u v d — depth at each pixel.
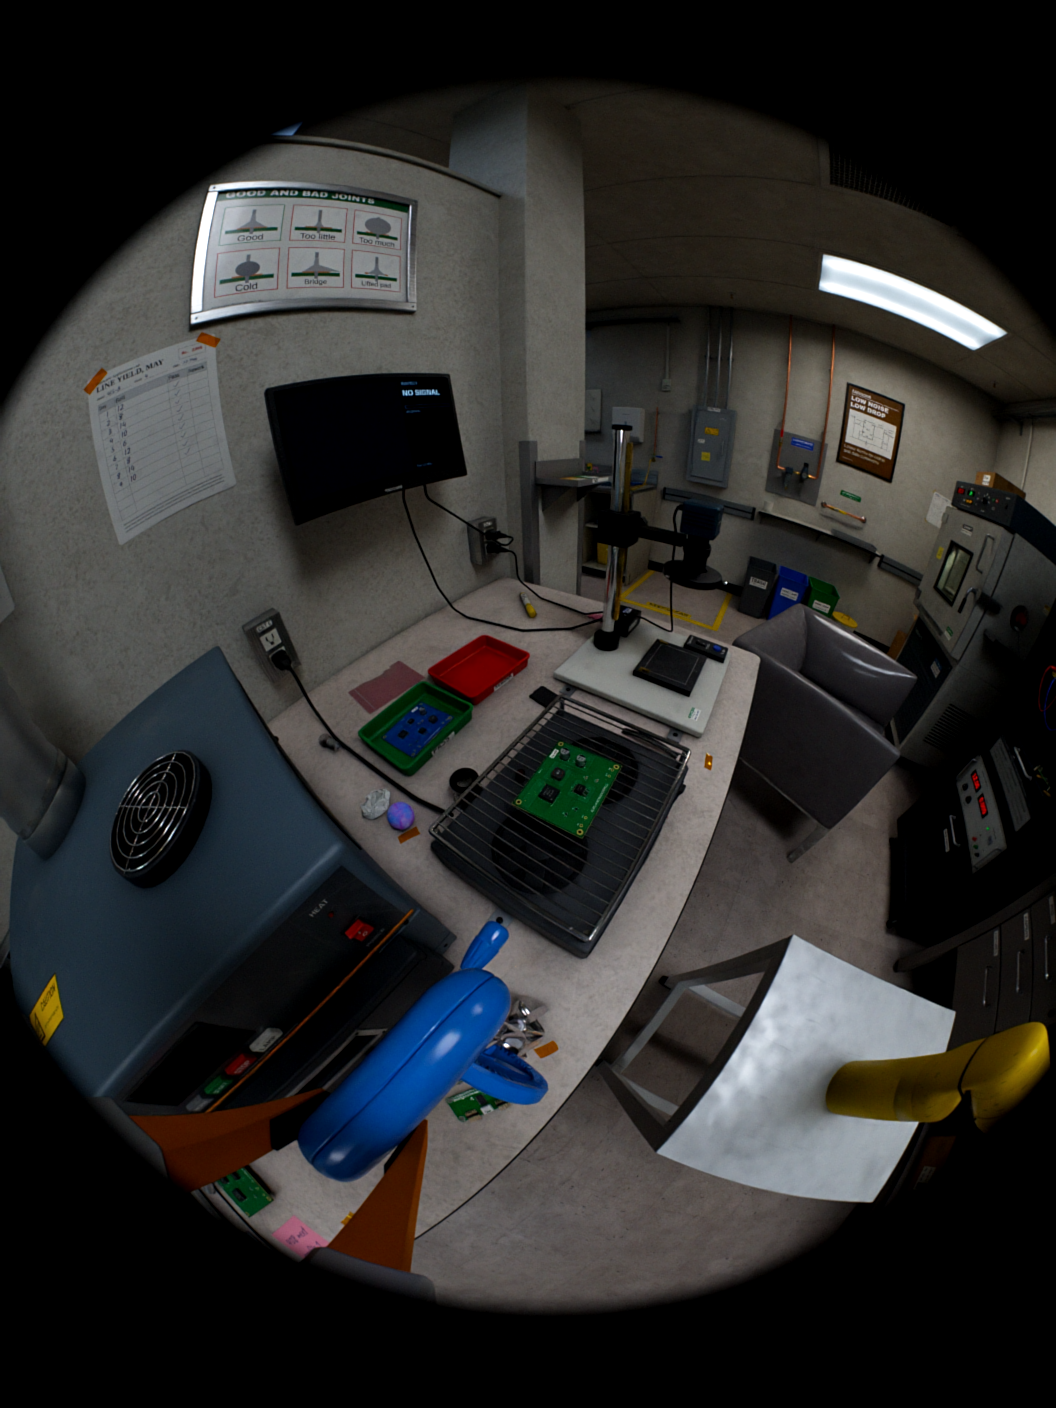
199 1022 0.059
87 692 0.207
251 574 0.433
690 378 2.076
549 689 0.615
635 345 2.087
